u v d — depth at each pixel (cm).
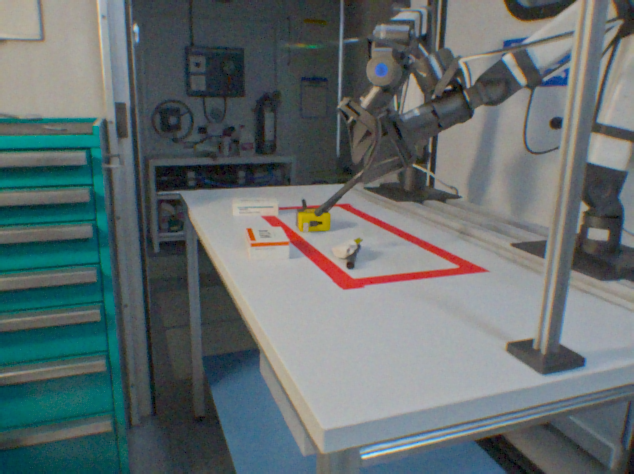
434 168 184.9
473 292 78.1
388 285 80.5
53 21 140.6
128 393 174.0
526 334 64.2
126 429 130.7
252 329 70.2
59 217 111.1
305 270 86.9
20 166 106.1
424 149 135.2
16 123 141.9
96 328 119.6
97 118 148.8
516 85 80.4
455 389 51.6
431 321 67.6
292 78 413.8
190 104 389.8
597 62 49.2
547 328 55.9
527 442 150.6
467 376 54.1
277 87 407.8
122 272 158.7
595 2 47.5
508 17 145.4
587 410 58.2
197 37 380.0
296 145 428.6
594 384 56.0
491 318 68.8
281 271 86.1
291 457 124.5
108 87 144.9
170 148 392.5
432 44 122.7
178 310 266.4
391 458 50.0
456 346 60.8
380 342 61.5
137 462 155.0
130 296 166.1
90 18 143.5
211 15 381.5
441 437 51.7
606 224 82.1
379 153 87.8
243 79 388.6
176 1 371.0
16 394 116.9
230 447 127.7
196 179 379.0
